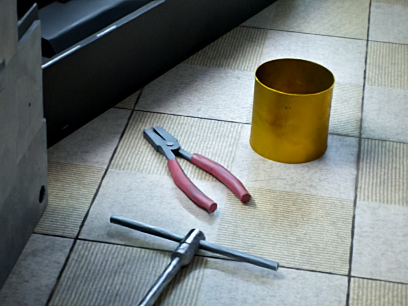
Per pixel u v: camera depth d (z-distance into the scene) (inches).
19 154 45.45
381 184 54.08
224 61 64.63
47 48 56.59
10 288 45.88
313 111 54.04
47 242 48.73
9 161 44.24
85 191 52.32
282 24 69.41
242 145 56.61
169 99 60.39
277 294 46.40
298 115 53.96
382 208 52.29
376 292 46.83
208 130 57.74
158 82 62.02
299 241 49.71
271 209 51.78
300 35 68.16
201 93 61.15
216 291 46.38
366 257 48.92
